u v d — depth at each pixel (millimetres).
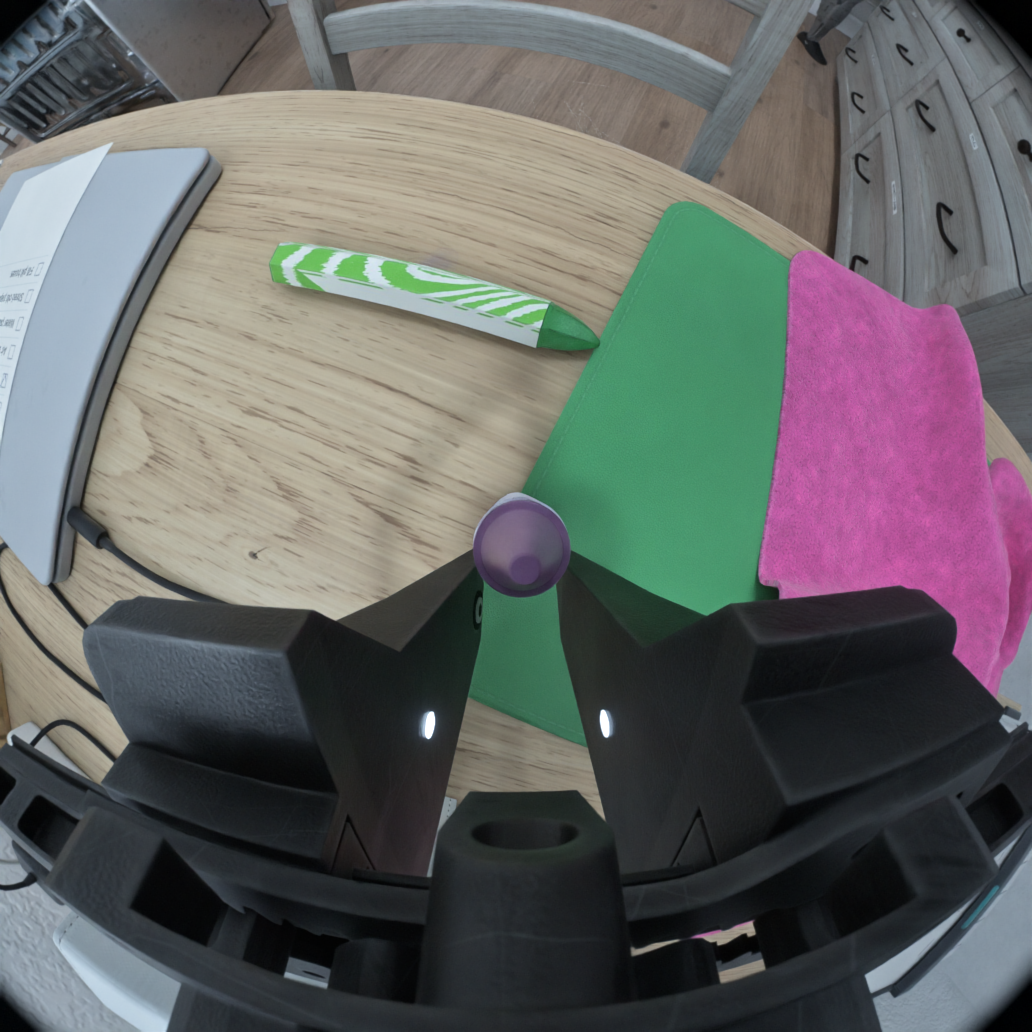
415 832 59
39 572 142
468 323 144
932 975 190
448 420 156
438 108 146
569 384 155
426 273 137
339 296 153
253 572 159
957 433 125
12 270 129
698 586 156
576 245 151
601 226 150
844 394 149
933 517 133
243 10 604
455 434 156
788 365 148
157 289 151
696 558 155
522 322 138
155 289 151
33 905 105
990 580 110
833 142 827
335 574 159
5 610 163
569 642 94
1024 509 126
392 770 53
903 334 148
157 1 298
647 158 148
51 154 139
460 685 86
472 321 143
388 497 157
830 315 147
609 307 153
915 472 143
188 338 153
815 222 854
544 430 156
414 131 147
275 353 154
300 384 155
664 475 154
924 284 455
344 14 208
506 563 61
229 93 821
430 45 819
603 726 71
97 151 125
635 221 150
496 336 154
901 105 426
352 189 149
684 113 836
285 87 826
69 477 146
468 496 157
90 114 559
